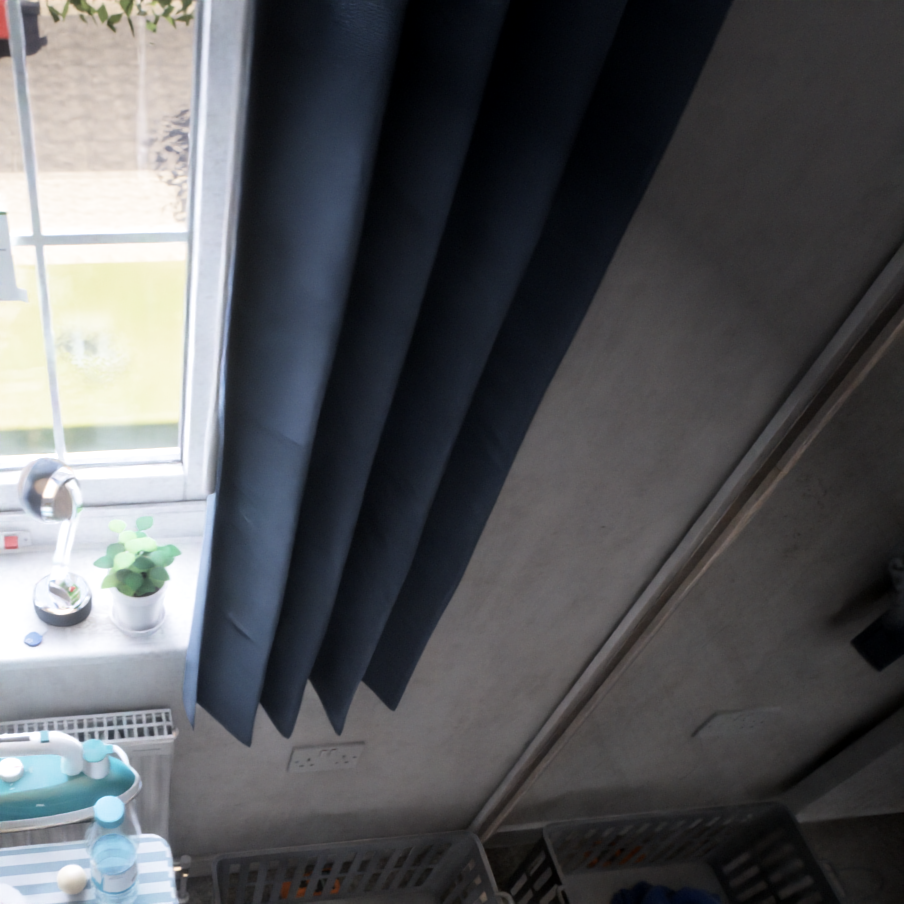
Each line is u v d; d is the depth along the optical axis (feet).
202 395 3.719
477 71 1.787
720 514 3.666
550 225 2.359
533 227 2.085
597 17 1.747
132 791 3.647
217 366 2.490
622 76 2.031
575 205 2.270
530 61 1.941
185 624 4.095
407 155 2.038
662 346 3.020
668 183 2.529
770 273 2.824
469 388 2.467
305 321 2.278
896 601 2.924
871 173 2.576
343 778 5.609
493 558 3.896
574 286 2.365
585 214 2.255
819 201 2.632
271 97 2.039
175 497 4.203
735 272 2.806
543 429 3.280
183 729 4.841
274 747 5.145
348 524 2.893
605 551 3.950
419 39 1.884
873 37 2.262
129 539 3.687
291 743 5.129
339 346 2.577
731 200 2.596
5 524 4.163
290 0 1.859
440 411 2.618
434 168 1.981
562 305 2.425
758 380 3.202
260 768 5.351
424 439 2.748
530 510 3.656
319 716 4.901
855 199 2.640
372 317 2.377
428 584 3.517
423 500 2.850
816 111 2.405
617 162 2.123
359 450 2.661
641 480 3.581
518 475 3.472
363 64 1.770
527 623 4.365
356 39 1.750
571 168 2.236
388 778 5.689
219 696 3.947
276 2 1.913
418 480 2.843
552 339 2.497
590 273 2.303
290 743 5.127
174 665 4.305
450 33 1.799
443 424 2.622
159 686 4.448
